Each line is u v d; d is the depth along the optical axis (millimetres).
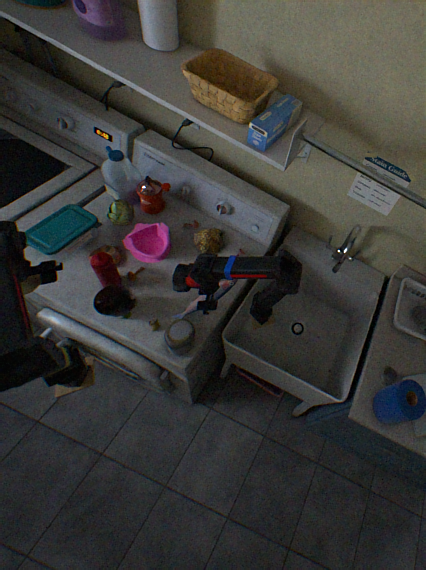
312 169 1274
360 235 1446
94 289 1055
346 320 1674
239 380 1809
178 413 1628
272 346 1468
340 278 1510
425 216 1235
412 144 1045
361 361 1319
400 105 970
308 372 1457
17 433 1395
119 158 1106
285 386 1320
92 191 1250
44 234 1016
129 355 1090
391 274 1564
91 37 914
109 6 871
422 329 1389
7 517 1255
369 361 1238
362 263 1559
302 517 1560
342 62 942
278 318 1554
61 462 1390
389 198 1235
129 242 1136
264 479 1594
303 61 982
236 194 1286
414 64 877
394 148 1078
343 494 1670
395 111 988
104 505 1361
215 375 1783
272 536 1485
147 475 1459
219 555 1392
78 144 1347
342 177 1247
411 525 1694
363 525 1624
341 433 1496
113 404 1561
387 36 853
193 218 1334
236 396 1759
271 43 978
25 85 1264
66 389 880
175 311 1101
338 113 1062
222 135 879
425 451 1118
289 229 1605
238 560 1403
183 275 921
